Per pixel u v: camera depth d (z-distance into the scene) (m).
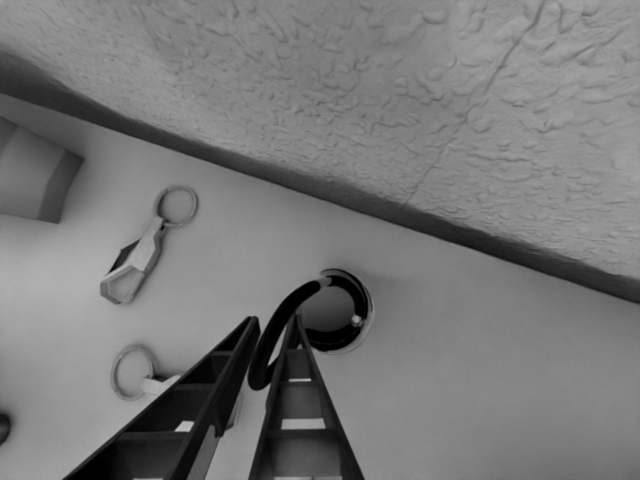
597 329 0.132
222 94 0.116
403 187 0.139
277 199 0.166
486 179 0.104
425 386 0.137
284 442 0.056
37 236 0.183
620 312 0.132
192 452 0.056
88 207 0.182
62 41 0.124
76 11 0.098
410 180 0.128
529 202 0.108
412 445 0.132
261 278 0.158
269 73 0.091
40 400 0.160
